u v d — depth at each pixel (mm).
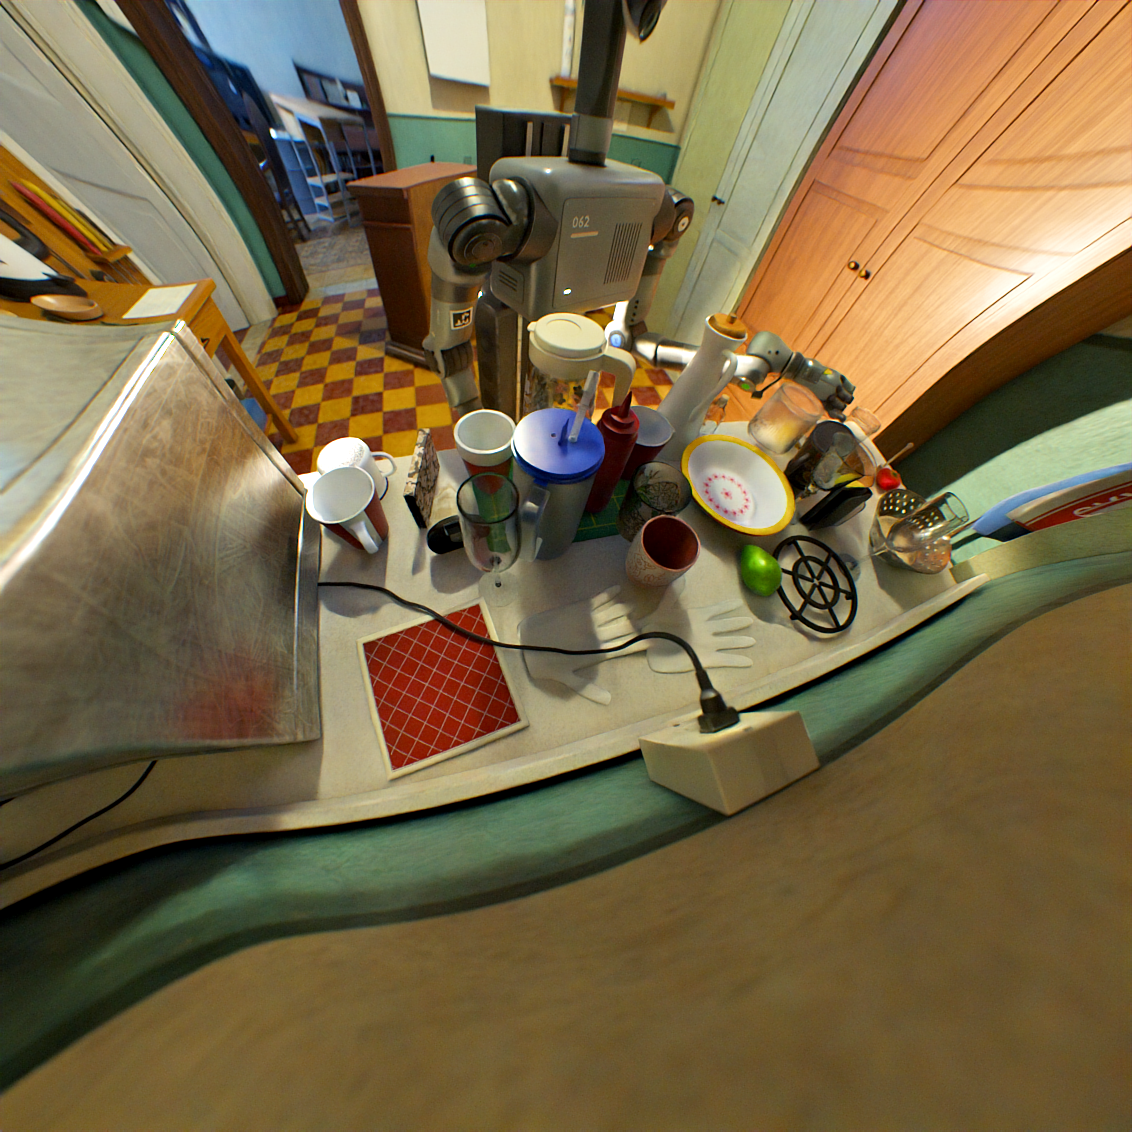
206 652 212
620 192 404
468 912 121
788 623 486
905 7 706
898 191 716
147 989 99
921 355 781
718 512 553
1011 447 861
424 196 1171
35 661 109
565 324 350
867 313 897
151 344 179
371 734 369
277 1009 76
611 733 374
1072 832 68
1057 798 76
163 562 183
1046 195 570
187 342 208
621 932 90
